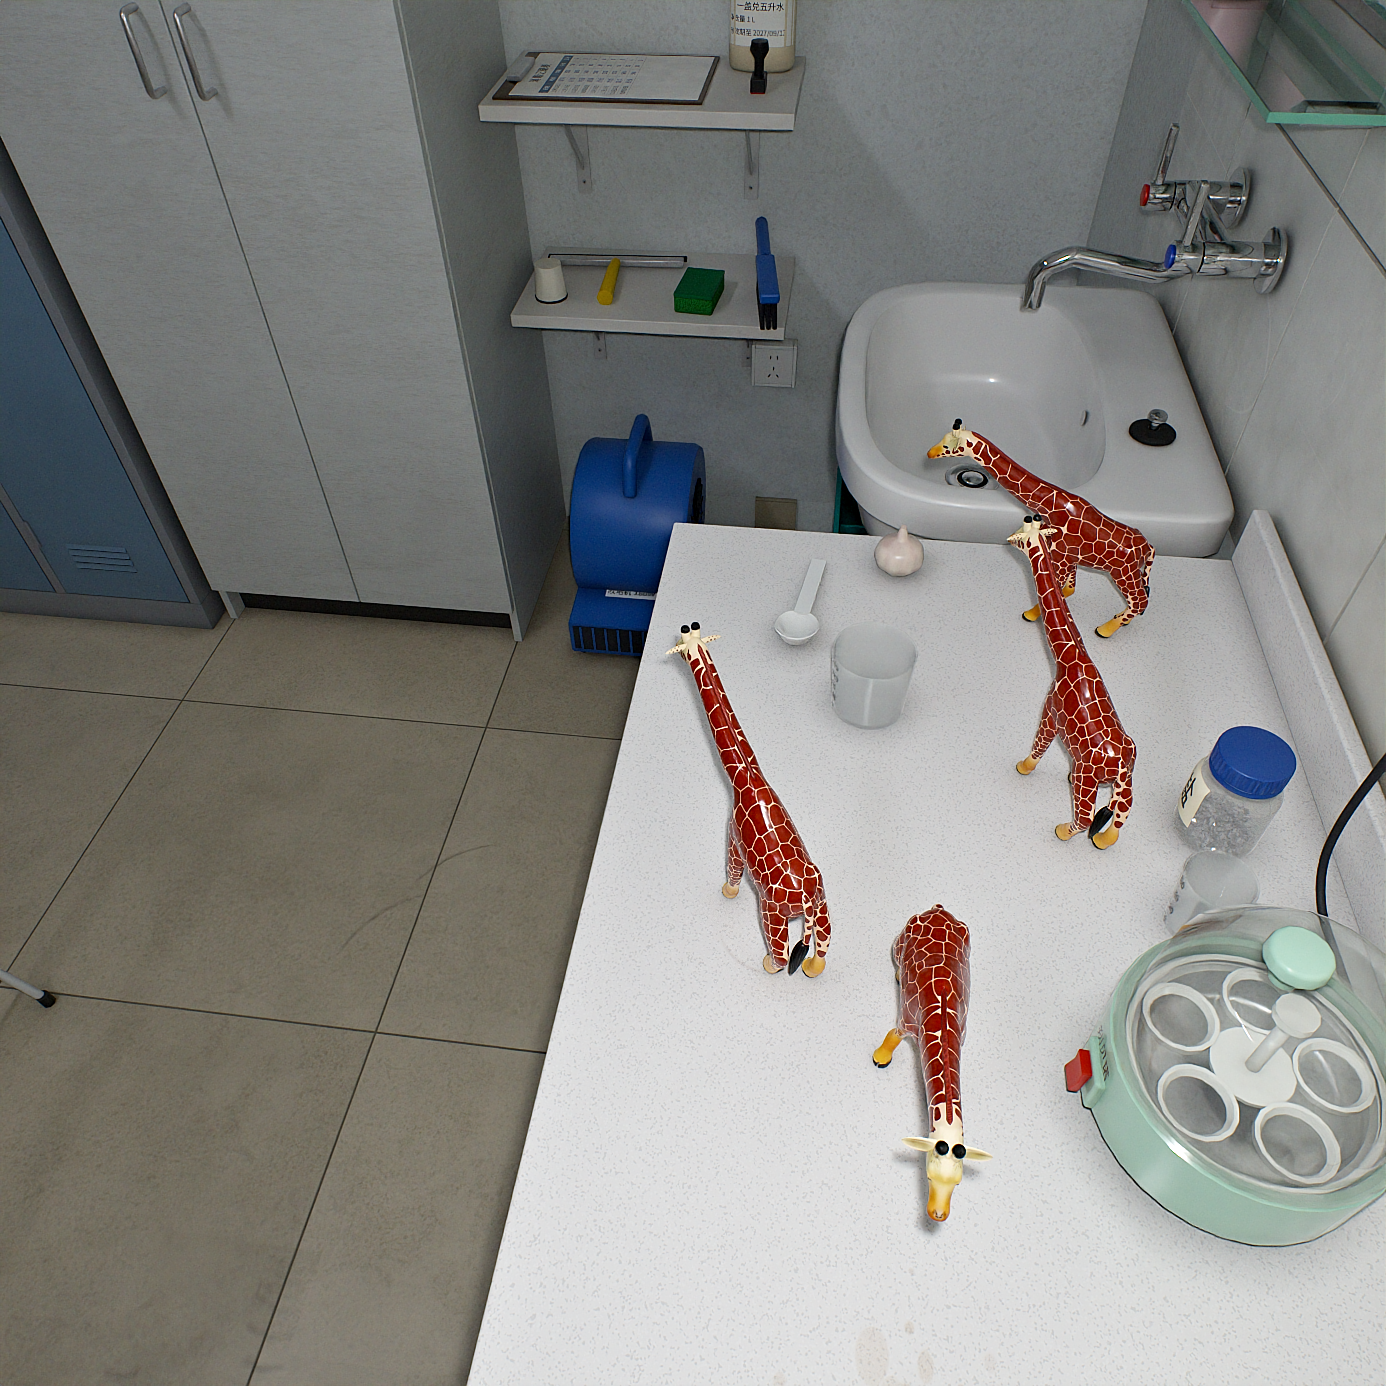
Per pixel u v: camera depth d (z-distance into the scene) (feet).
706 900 2.450
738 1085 2.144
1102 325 4.200
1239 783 2.332
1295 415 3.051
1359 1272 1.889
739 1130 2.081
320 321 5.291
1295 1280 1.882
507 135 5.724
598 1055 2.193
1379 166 2.689
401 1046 4.953
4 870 5.681
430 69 4.617
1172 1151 1.798
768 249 5.756
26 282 5.275
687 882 2.485
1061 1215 1.963
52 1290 4.255
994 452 2.814
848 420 3.745
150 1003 5.126
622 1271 1.909
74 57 4.521
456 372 5.402
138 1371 4.055
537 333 6.622
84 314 5.441
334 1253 4.335
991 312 4.458
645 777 2.708
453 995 5.131
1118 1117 1.919
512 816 5.882
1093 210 5.773
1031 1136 2.064
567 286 5.939
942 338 4.547
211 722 6.413
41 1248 4.365
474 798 5.974
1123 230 5.148
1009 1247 1.927
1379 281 2.641
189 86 4.546
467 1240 4.362
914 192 5.827
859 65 5.412
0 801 6.011
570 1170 2.033
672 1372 1.799
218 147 4.721
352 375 5.496
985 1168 2.024
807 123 5.644
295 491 6.120
